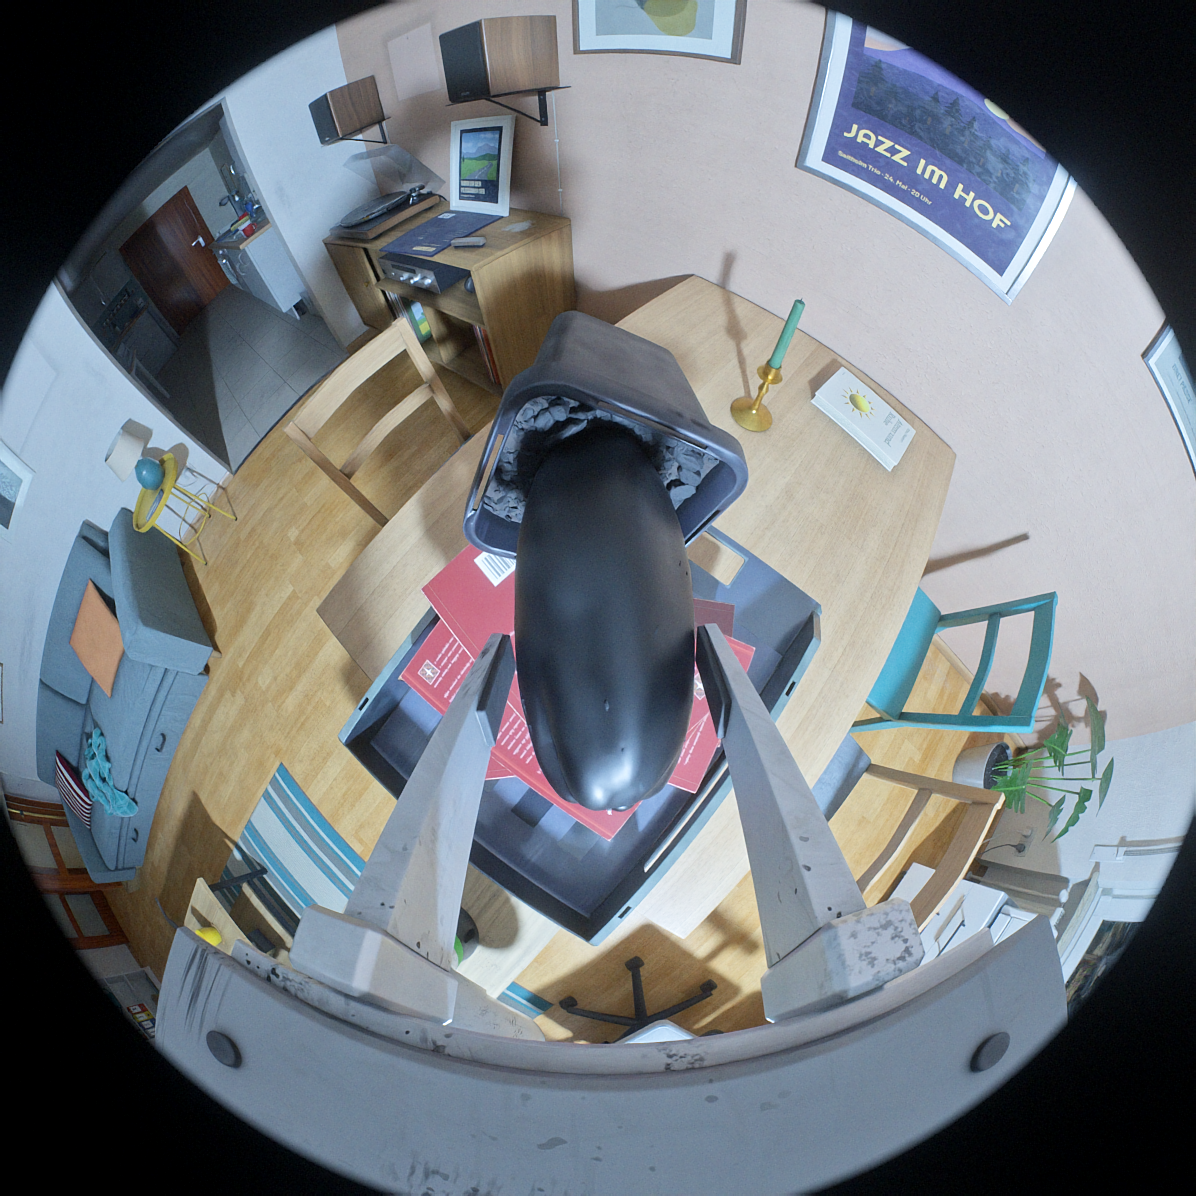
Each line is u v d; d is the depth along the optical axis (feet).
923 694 4.313
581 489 0.373
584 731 0.320
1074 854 1.587
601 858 0.981
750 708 0.262
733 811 1.846
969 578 3.299
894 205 1.238
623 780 0.318
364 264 3.658
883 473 2.365
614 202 2.667
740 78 0.872
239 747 4.142
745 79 0.864
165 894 3.068
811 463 2.368
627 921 3.705
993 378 1.721
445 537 2.240
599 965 3.528
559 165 2.450
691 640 0.368
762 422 2.401
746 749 0.248
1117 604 1.495
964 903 2.219
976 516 2.749
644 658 0.323
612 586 0.331
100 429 2.133
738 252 2.517
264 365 6.194
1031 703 1.599
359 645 2.079
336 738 4.247
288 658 4.503
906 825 2.020
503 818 1.011
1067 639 2.344
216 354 6.715
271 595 4.738
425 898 0.167
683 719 0.338
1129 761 1.333
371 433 2.778
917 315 1.886
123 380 2.144
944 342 1.874
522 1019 1.195
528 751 0.837
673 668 0.339
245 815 3.867
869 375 2.681
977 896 2.118
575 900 0.945
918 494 2.329
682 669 0.346
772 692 1.015
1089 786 1.982
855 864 3.765
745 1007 3.230
